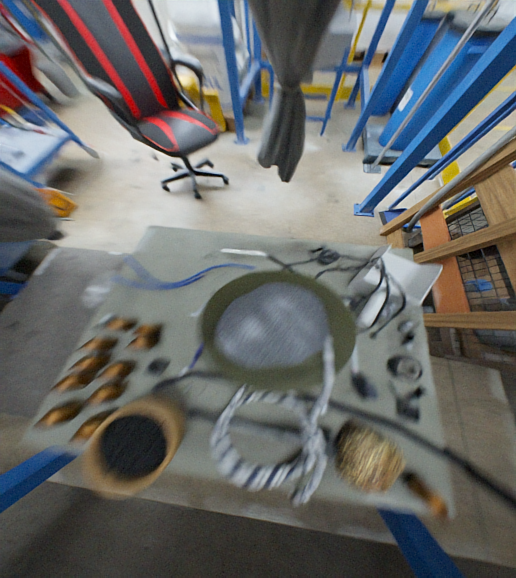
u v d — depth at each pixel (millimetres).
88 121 1804
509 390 817
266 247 400
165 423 223
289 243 404
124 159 1551
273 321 291
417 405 278
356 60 2380
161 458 216
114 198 1358
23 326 890
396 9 1349
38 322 898
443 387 839
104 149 1611
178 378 282
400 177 953
